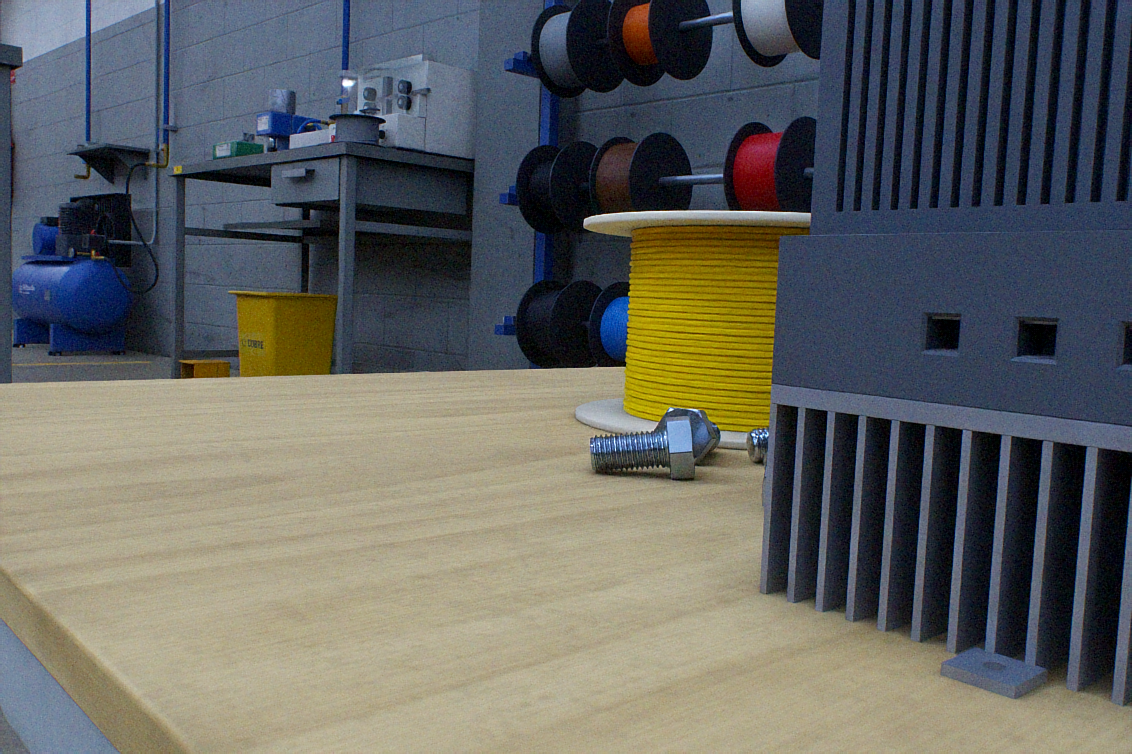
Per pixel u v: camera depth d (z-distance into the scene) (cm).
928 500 25.9
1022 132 25.4
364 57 390.2
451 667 23.1
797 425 28.9
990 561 26.4
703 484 47.1
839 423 28.2
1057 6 24.8
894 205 28.3
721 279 61.4
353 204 294.4
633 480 47.4
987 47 26.2
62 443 50.9
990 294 24.6
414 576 30.2
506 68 280.1
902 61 27.9
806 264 28.6
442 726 20.0
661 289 64.3
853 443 28.7
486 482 45.4
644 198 245.7
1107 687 23.6
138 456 48.2
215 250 486.5
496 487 44.3
